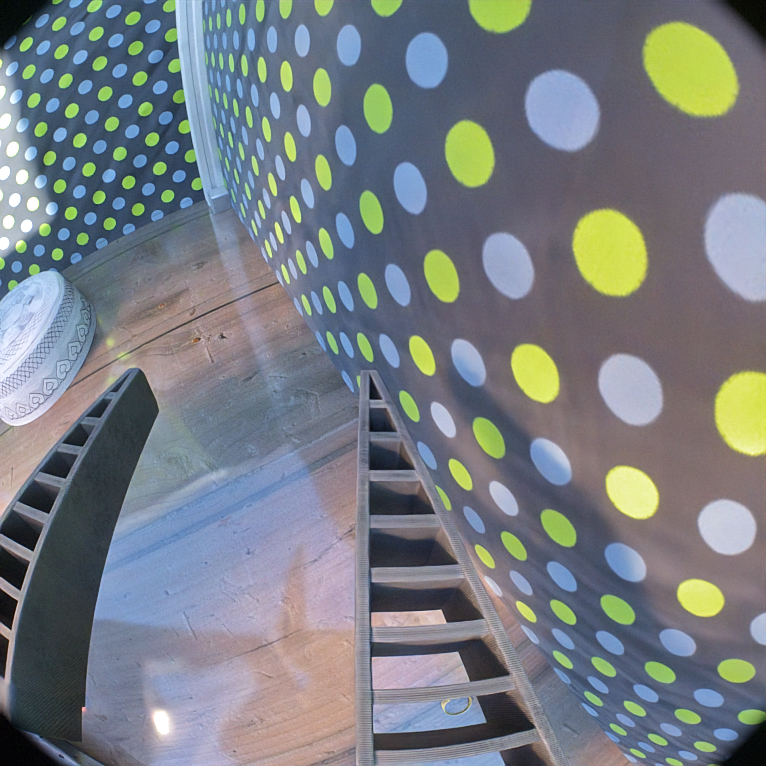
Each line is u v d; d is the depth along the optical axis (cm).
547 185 7.3
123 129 29.7
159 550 21.6
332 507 25.0
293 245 26.9
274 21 12.5
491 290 10.9
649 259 5.9
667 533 7.8
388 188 12.9
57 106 20.1
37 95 16.4
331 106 13.1
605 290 7.3
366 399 8.7
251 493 25.0
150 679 15.8
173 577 20.7
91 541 6.2
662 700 8.6
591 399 9.1
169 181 40.1
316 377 30.7
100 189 33.7
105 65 20.7
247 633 19.4
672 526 7.6
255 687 17.3
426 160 10.3
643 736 10.2
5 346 21.6
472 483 18.1
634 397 7.7
